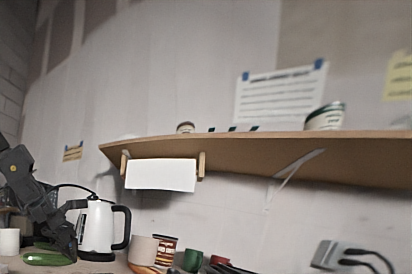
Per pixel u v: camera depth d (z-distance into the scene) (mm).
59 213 313
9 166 209
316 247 196
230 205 371
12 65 613
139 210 625
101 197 726
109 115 536
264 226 304
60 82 606
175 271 362
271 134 136
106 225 447
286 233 256
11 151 190
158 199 555
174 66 273
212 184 392
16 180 232
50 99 703
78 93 574
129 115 481
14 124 936
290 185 212
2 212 1020
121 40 314
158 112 402
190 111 328
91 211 436
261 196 285
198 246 498
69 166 789
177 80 296
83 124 640
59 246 330
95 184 724
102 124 578
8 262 379
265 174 248
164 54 267
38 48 583
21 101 856
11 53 549
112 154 476
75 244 338
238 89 199
